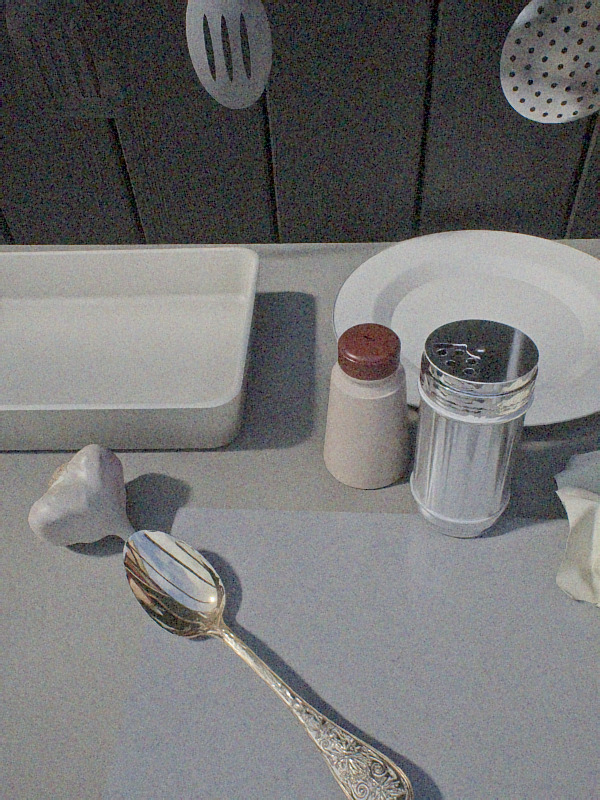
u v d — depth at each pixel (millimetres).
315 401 511
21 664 375
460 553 404
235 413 458
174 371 535
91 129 616
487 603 380
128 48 564
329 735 321
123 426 457
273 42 552
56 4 489
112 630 385
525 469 452
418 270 607
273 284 628
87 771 333
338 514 430
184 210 668
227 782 323
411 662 358
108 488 408
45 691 363
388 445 423
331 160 619
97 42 506
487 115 580
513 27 486
